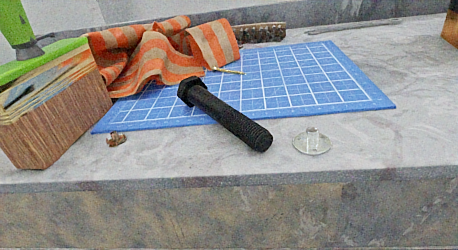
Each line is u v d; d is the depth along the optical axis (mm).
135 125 270
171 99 310
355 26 465
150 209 909
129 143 249
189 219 923
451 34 348
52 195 909
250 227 922
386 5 483
